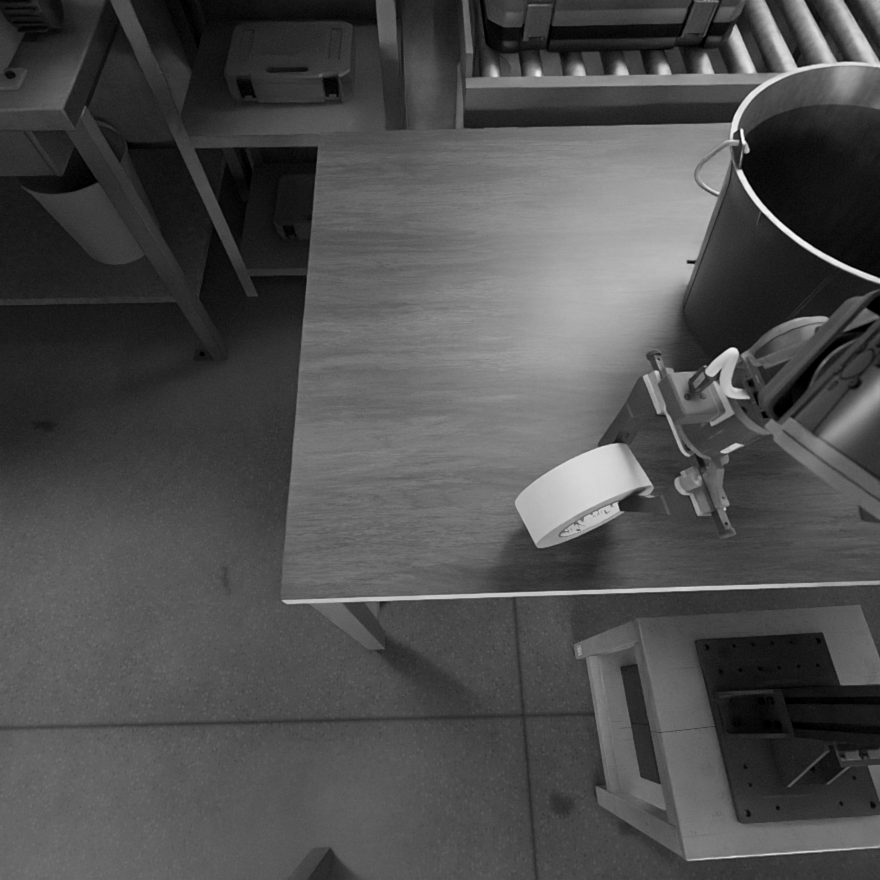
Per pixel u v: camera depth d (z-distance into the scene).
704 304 0.682
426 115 1.742
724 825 0.770
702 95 0.945
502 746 1.226
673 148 0.894
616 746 1.095
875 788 0.789
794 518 0.631
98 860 1.139
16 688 1.276
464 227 0.821
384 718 1.249
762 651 0.858
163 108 1.201
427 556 0.612
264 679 1.284
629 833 1.158
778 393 0.266
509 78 0.936
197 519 1.448
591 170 0.873
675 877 1.126
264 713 1.254
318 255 0.798
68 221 1.413
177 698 1.267
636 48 0.981
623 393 0.700
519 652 1.309
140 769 1.208
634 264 0.791
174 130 1.248
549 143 0.899
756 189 0.706
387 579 0.602
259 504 1.465
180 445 1.539
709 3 0.918
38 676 1.287
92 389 1.615
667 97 0.946
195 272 1.564
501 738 1.232
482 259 0.795
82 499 1.472
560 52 1.012
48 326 1.711
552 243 0.808
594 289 0.771
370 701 1.264
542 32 0.952
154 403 1.595
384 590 0.597
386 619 1.341
